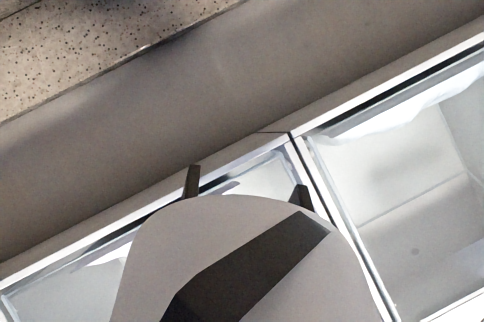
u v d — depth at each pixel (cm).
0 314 20.6
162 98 38.9
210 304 5.8
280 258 7.7
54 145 38.6
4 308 20.9
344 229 21.5
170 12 36.4
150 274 8.4
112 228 20.6
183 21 36.5
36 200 38.9
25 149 38.4
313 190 21.2
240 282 6.4
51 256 20.5
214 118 39.4
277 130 25.7
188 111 39.2
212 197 10.2
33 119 38.2
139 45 36.4
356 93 22.9
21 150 38.4
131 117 38.8
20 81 36.0
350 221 21.5
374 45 39.9
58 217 39.1
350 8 39.4
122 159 39.1
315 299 7.9
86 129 38.6
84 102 38.4
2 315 20.6
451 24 40.2
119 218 20.9
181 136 39.3
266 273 7.0
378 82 22.7
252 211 9.6
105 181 39.2
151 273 8.4
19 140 38.3
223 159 24.7
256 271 6.9
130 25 36.2
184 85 38.9
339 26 39.5
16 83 36.0
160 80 38.8
